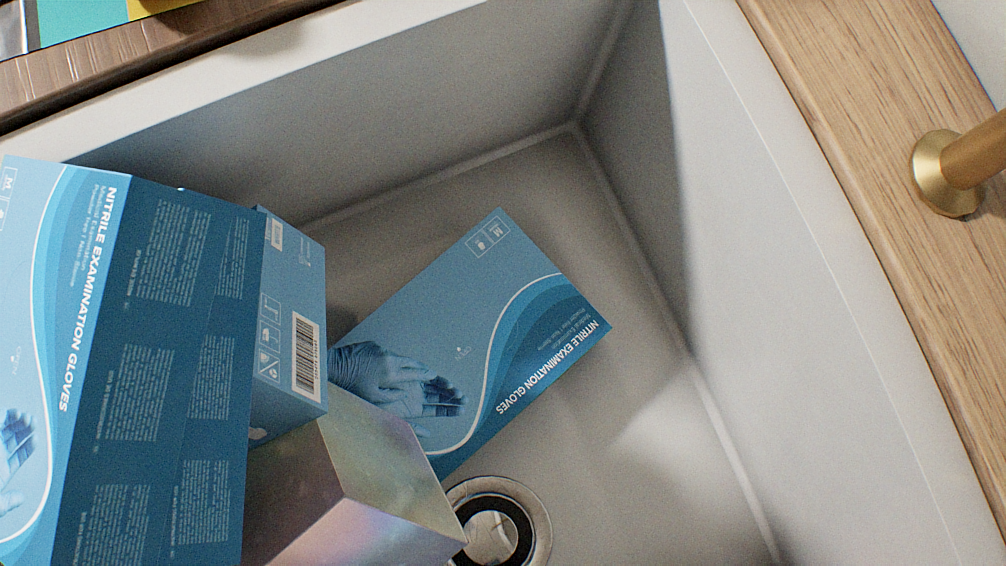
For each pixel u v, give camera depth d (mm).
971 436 358
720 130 455
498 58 513
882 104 410
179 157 462
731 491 590
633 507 587
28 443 321
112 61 416
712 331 566
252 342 412
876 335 382
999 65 399
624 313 633
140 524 331
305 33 432
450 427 553
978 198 386
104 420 315
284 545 409
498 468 597
